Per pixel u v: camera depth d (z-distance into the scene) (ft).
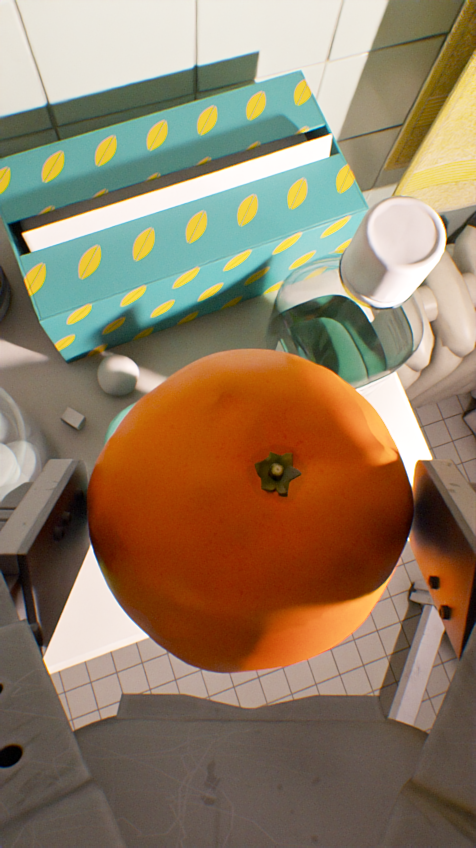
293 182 1.322
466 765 0.184
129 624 1.354
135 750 0.211
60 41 1.248
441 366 2.646
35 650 0.229
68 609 1.352
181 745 0.213
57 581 0.371
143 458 0.378
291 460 0.379
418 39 1.620
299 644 0.373
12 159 1.285
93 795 0.168
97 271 1.242
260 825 0.187
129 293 1.244
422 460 0.416
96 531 0.390
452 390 3.513
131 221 1.273
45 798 0.174
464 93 1.426
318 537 0.363
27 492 0.379
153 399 0.414
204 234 1.278
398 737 0.215
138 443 0.387
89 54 1.302
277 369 0.408
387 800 0.194
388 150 2.100
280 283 1.529
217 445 0.376
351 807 0.192
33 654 0.227
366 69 1.655
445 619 0.361
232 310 1.542
